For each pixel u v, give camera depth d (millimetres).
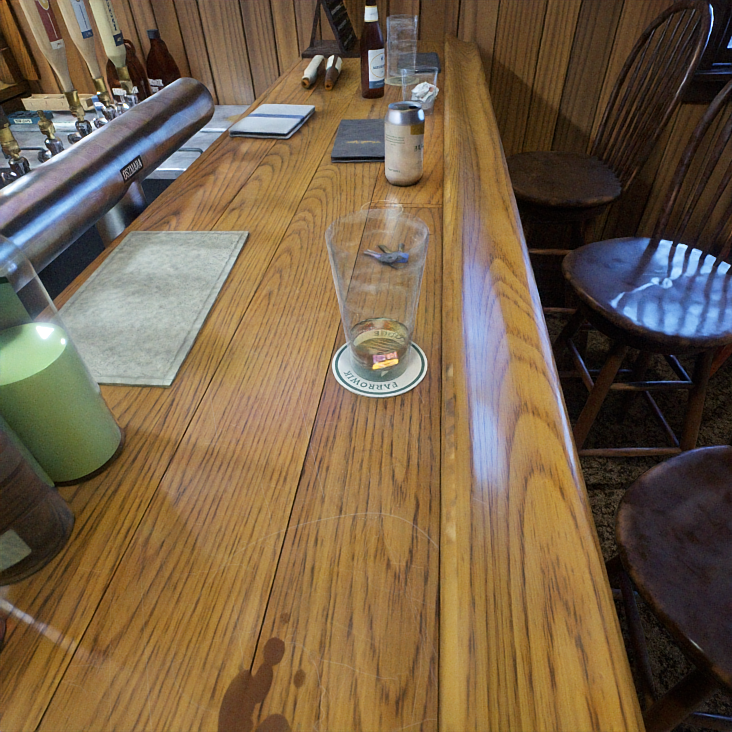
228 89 2044
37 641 331
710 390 1962
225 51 1952
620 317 1093
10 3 1927
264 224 774
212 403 489
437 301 606
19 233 605
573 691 304
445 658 298
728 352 1824
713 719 735
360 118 1164
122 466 436
